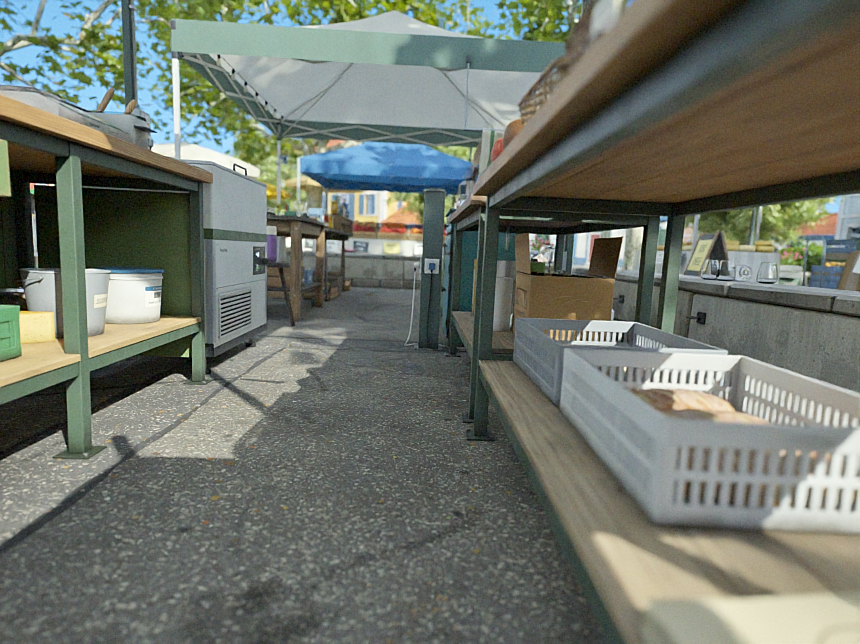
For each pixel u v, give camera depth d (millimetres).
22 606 894
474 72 5548
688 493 766
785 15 329
